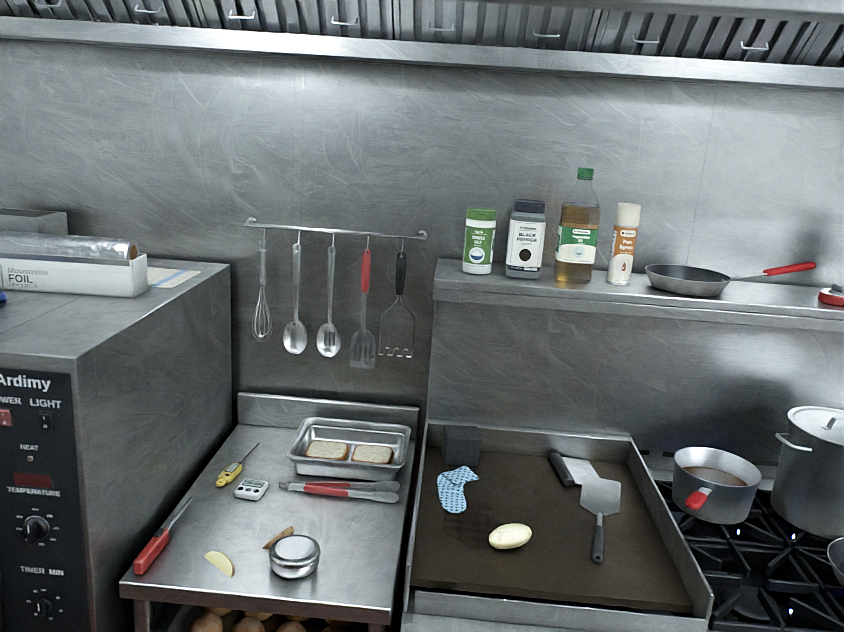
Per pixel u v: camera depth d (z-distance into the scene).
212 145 1.953
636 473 1.905
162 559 1.469
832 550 1.565
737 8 0.742
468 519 1.673
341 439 2.040
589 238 1.718
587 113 1.861
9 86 1.946
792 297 1.756
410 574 1.448
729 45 1.778
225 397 2.057
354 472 1.826
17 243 1.573
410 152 1.921
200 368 1.828
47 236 1.585
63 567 1.326
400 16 1.690
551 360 1.971
